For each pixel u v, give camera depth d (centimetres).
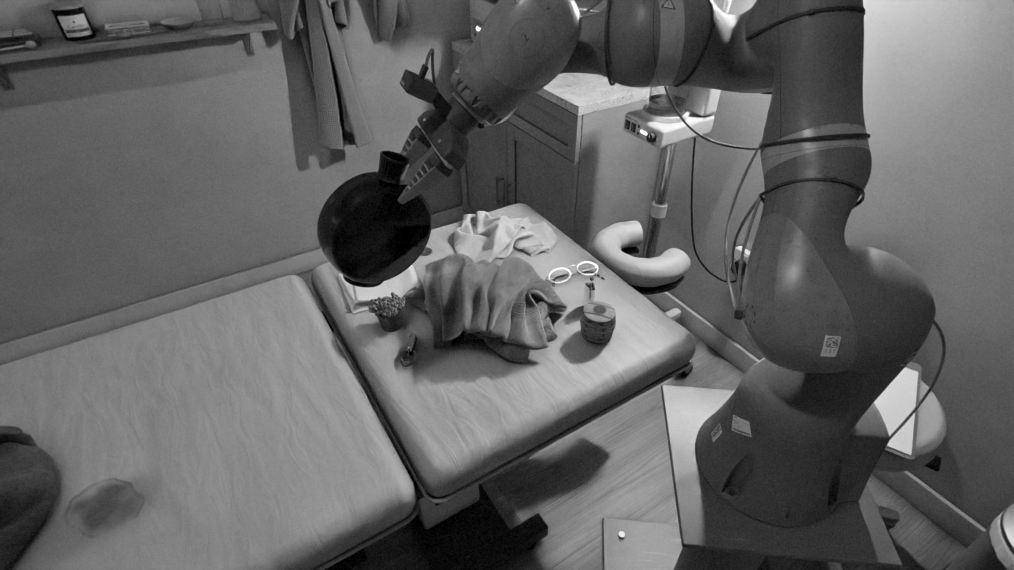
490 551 141.4
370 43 210.6
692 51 76.1
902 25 123.4
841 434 79.3
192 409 100.6
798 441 80.2
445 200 269.1
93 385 104.9
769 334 70.1
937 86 121.6
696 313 212.6
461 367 109.3
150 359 110.3
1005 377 129.5
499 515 149.7
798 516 86.6
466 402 102.4
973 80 115.9
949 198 126.9
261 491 87.9
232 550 80.4
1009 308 124.2
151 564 78.8
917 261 137.5
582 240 202.2
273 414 99.8
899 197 136.1
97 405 101.1
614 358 111.7
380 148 235.9
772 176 76.7
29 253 186.6
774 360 72.3
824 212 69.8
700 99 145.9
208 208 210.5
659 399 190.5
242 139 204.0
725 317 200.5
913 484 157.5
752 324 72.5
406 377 107.1
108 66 171.6
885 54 128.2
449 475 92.3
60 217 185.9
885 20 125.8
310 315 121.4
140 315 216.8
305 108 210.3
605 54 79.3
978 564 128.0
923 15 119.4
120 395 103.0
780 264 69.9
